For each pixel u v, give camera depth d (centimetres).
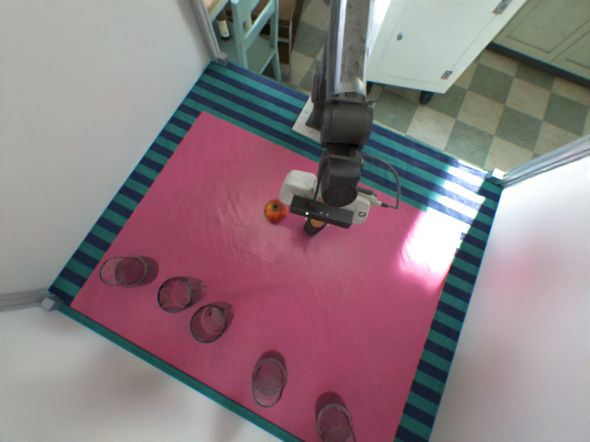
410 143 72.8
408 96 173.5
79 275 62.0
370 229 66.1
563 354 38.6
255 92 76.2
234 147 71.4
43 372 41.5
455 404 52.5
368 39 32.0
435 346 59.4
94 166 57.7
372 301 61.6
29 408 34.9
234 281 62.2
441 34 121.1
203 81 76.8
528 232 55.0
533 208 56.7
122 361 53.6
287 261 63.7
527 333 45.2
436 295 62.3
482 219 67.5
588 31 147.2
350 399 56.3
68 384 41.6
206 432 46.1
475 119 169.8
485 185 70.0
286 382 56.9
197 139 71.8
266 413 55.4
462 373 54.4
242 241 64.7
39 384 39.1
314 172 69.9
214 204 67.1
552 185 54.7
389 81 154.2
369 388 56.9
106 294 60.9
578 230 45.0
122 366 52.1
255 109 74.7
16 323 49.2
